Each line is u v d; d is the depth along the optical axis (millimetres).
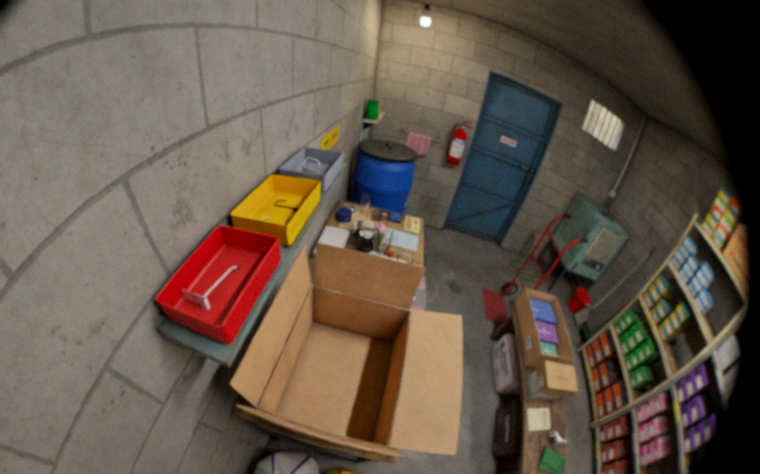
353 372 916
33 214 143
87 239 230
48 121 121
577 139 1544
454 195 2658
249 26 351
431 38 1522
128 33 152
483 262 2665
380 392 861
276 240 492
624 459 711
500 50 1341
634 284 1301
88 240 232
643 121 838
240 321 403
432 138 2223
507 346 1643
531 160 2054
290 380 885
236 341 395
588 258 1849
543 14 593
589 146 1506
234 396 804
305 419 786
